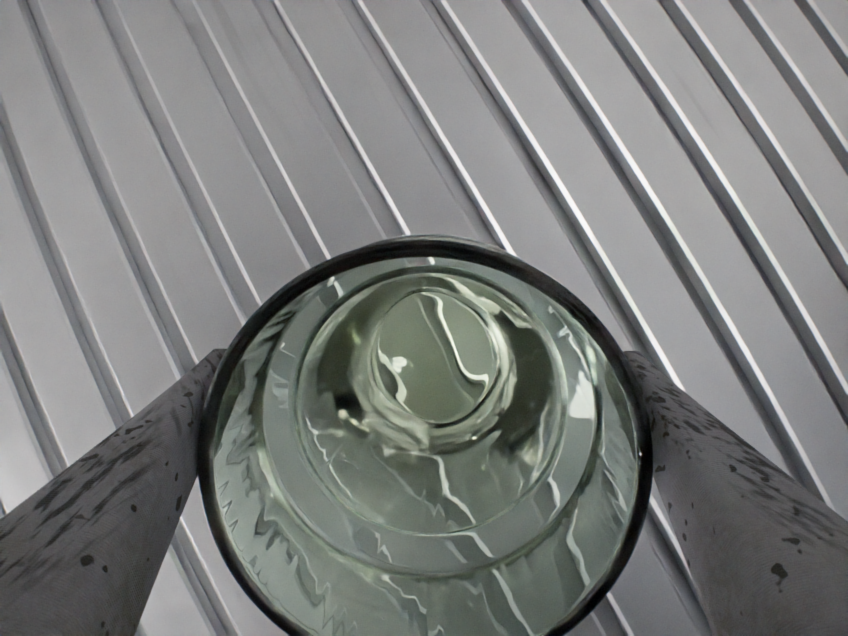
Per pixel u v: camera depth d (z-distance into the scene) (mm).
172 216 263
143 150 267
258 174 266
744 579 63
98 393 251
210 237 274
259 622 236
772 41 282
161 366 252
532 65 276
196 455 92
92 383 251
